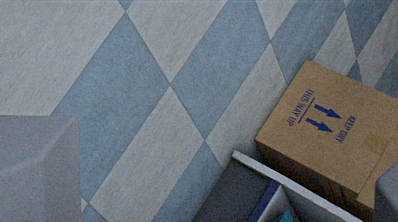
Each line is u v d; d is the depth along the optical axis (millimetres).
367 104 2233
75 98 1576
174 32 1762
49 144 93
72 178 109
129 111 1741
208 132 2062
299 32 2261
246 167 2202
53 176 94
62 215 101
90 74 1584
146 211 1965
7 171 82
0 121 106
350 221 2039
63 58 1501
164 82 1807
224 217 2153
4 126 103
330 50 2484
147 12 1655
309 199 2090
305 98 2302
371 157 2157
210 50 1913
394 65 3019
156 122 1845
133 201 1898
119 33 1607
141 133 1813
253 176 2183
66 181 104
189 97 1919
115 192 1821
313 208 2137
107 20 1562
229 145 2185
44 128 102
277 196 2139
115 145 1748
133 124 1773
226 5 1892
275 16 2109
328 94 2285
